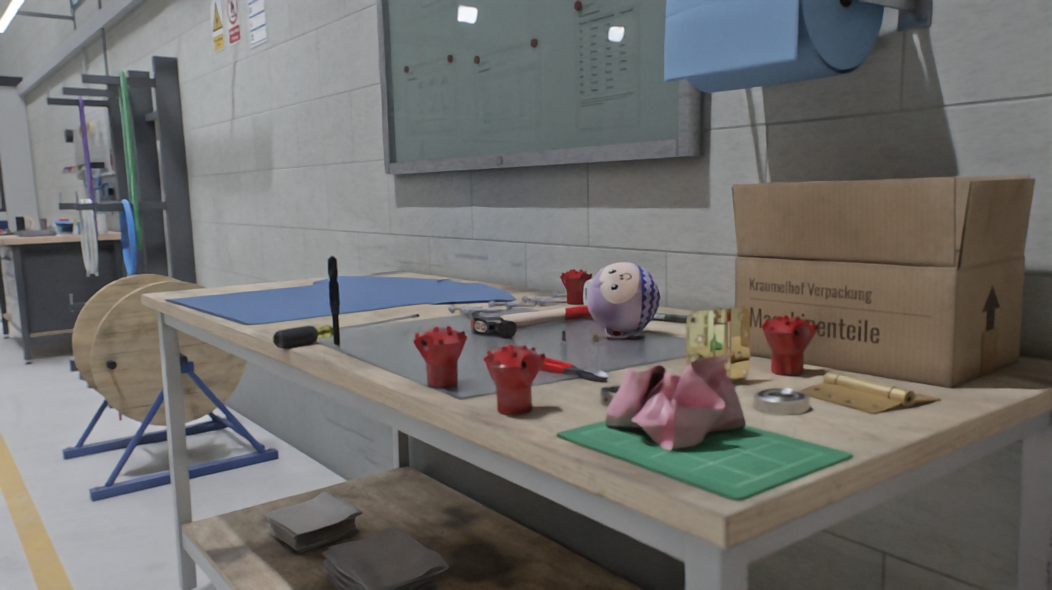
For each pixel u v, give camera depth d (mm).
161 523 2873
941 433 856
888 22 1314
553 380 1114
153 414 3205
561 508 2130
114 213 6218
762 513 678
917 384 1048
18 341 6639
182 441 2270
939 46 1256
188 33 4273
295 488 3167
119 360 3219
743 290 1238
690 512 679
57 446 3804
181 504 2285
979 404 951
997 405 946
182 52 4394
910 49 1291
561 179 1996
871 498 857
